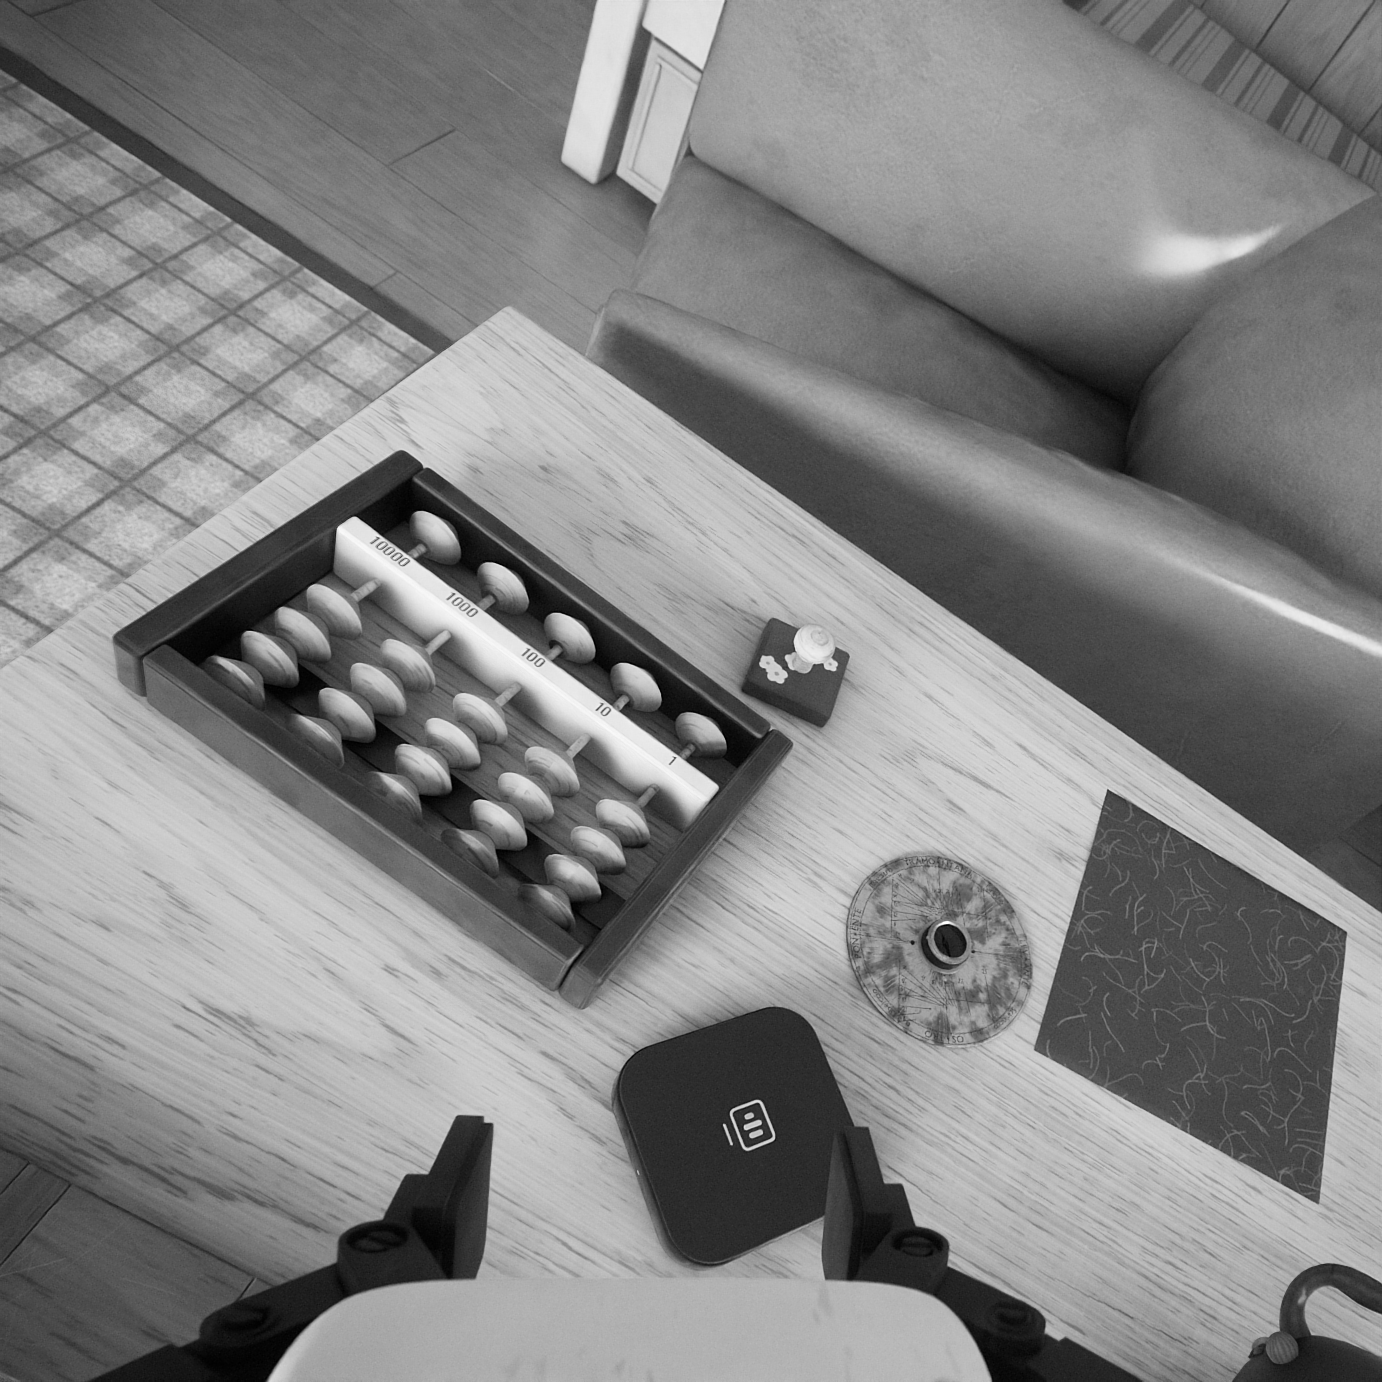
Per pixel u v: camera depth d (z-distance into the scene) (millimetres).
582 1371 160
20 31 1486
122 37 1553
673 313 691
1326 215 1241
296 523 455
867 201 1191
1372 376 1081
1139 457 1183
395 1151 397
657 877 451
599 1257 409
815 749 553
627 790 500
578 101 1735
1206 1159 540
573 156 1799
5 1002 369
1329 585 863
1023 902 564
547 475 561
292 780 417
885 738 575
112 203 1418
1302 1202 553
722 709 502
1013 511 768
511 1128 416
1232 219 1200
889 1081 489
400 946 429
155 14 1598
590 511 562
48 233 1360
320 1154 387
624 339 684
